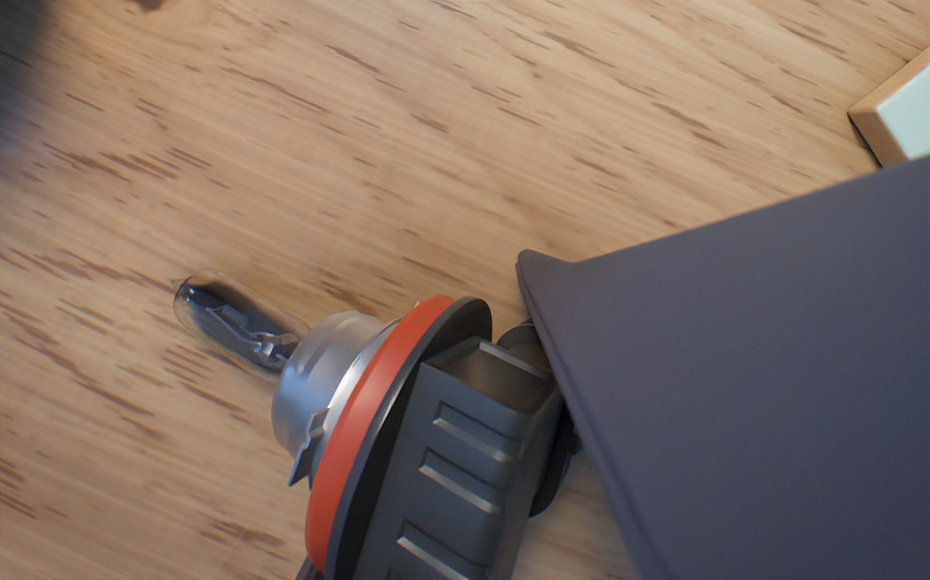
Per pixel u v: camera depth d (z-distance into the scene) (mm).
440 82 90
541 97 91
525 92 91
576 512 74
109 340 74
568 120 90
